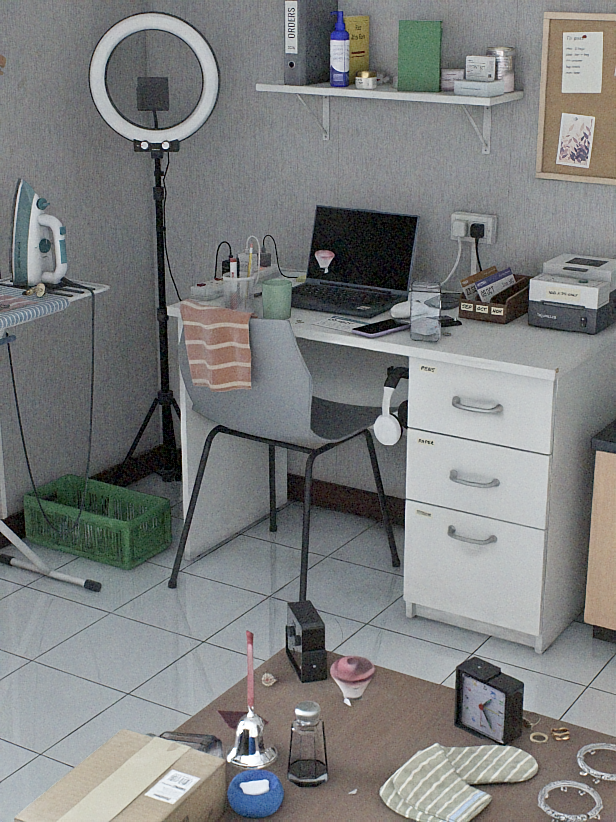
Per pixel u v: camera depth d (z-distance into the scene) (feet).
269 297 11.618
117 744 5.201
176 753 5.136
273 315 11.660
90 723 10.283
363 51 12.460
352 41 12.304
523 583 11.078
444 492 11.242
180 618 11.874
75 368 13.767
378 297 12.239
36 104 12.681
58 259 11.747
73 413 13.856
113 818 4.762
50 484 13.501
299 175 13.321
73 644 11.436
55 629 11.685
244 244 13.881
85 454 14.125
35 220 11.744
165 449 13.954
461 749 5.510
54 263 13.247
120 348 14.321
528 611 11.123
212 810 5.075
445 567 11.433
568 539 11.341
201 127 12.922
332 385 13.334
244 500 13.572
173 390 14.889
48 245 11.859
